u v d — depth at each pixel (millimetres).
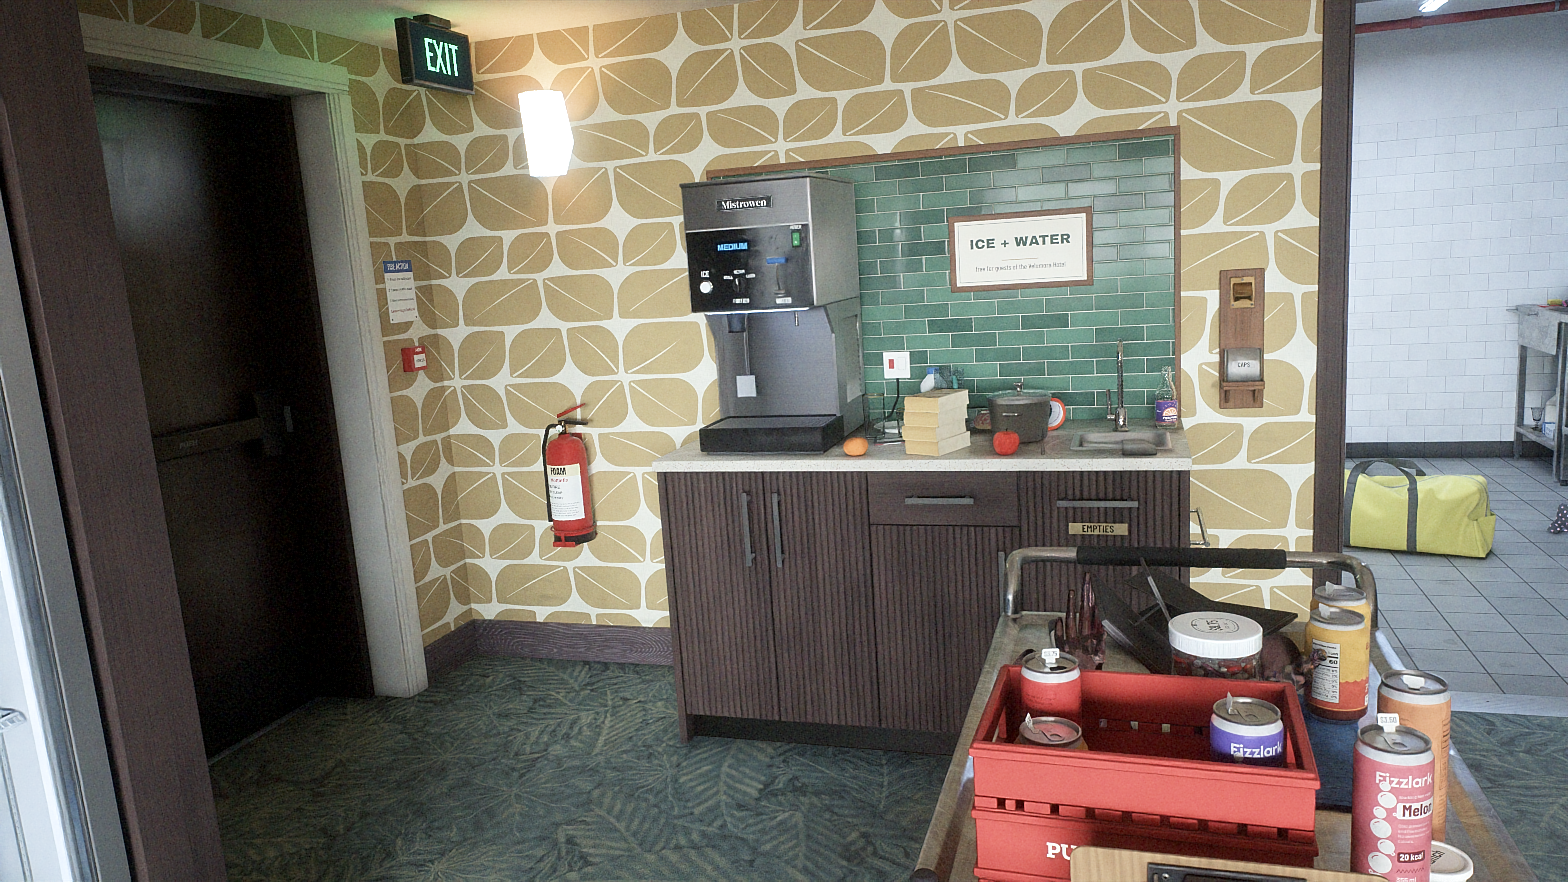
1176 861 825
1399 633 3874
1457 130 6211
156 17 2926
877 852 2702
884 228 3502
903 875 2596
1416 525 4705
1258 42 3091
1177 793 888
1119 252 3299
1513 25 6038
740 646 3259
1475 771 2894
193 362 3440
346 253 3626
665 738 3429
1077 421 3389
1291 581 3338
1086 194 3297
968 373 3508
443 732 3588
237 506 3603
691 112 3636
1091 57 3231
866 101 3454
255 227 3659
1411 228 6373
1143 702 1063
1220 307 3233
